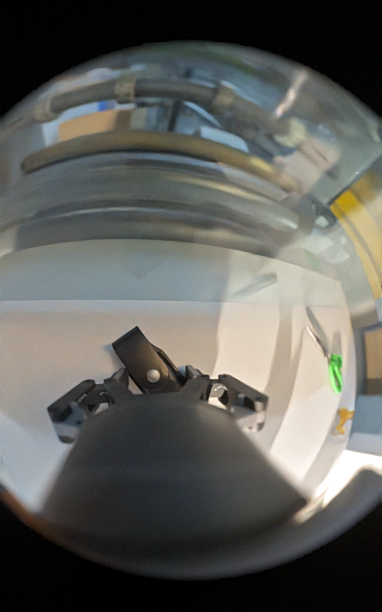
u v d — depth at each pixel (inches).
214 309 8.21
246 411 3.05
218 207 7.94
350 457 6.07
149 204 10.33
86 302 6.59
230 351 7.77
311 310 10.60
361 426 31.10
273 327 8.93
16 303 5.21
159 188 6.32
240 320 8.43
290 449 6.72
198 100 4.90
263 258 10.50
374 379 61.88
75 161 9.70
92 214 8.10
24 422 3.47
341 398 9.33
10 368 4.15
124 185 5.73
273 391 7.72
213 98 4.44
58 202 5.23
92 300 6.71
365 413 38.13
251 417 2.86
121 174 5.31
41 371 4.93
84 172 4.72
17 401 3.74
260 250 11.58
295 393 8.06
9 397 3.54
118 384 3.68
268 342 8.53
